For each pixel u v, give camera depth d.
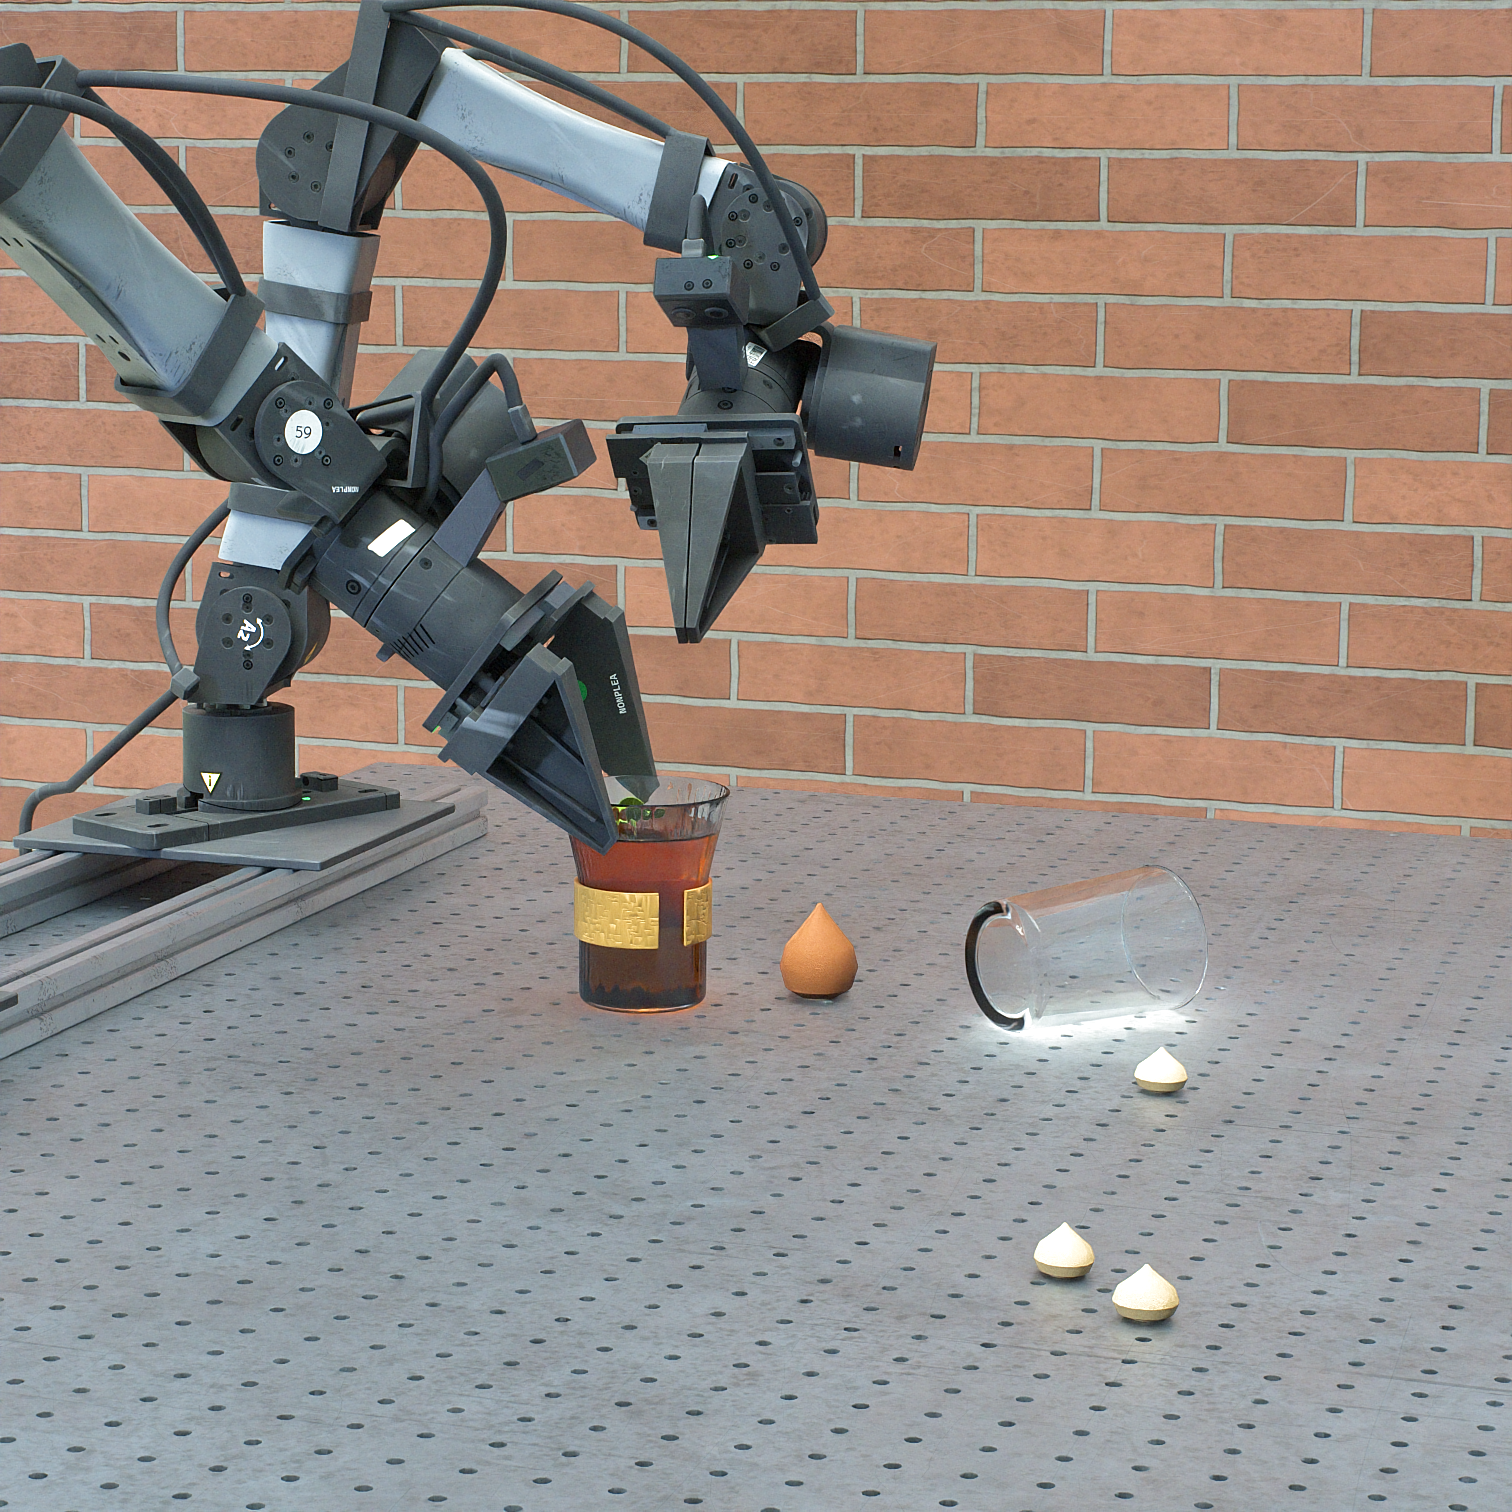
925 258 3.108
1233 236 3.019
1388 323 2.988
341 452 1.704
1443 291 2.970
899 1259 1.374
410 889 2.050
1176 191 3.028
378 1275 1.347
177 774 3.425
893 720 3.183
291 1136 1.535
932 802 2.343
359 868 2.043
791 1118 1.573
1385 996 1.815
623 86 3.173
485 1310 1.308
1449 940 1.947
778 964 1.871
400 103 1.944
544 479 1.713
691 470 1.877
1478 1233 1.416
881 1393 1.225
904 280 3.117
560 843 2.190
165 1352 1.258
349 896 2.020
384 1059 1.666
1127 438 3.075
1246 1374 1.249
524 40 3.196
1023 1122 1.571
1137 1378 1.243
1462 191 2.952
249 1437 1.177
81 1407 1.203
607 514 3.241
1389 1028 1.748
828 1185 1.472
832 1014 1.764
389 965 1.858
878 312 3.129
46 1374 1.234
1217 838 2.235
